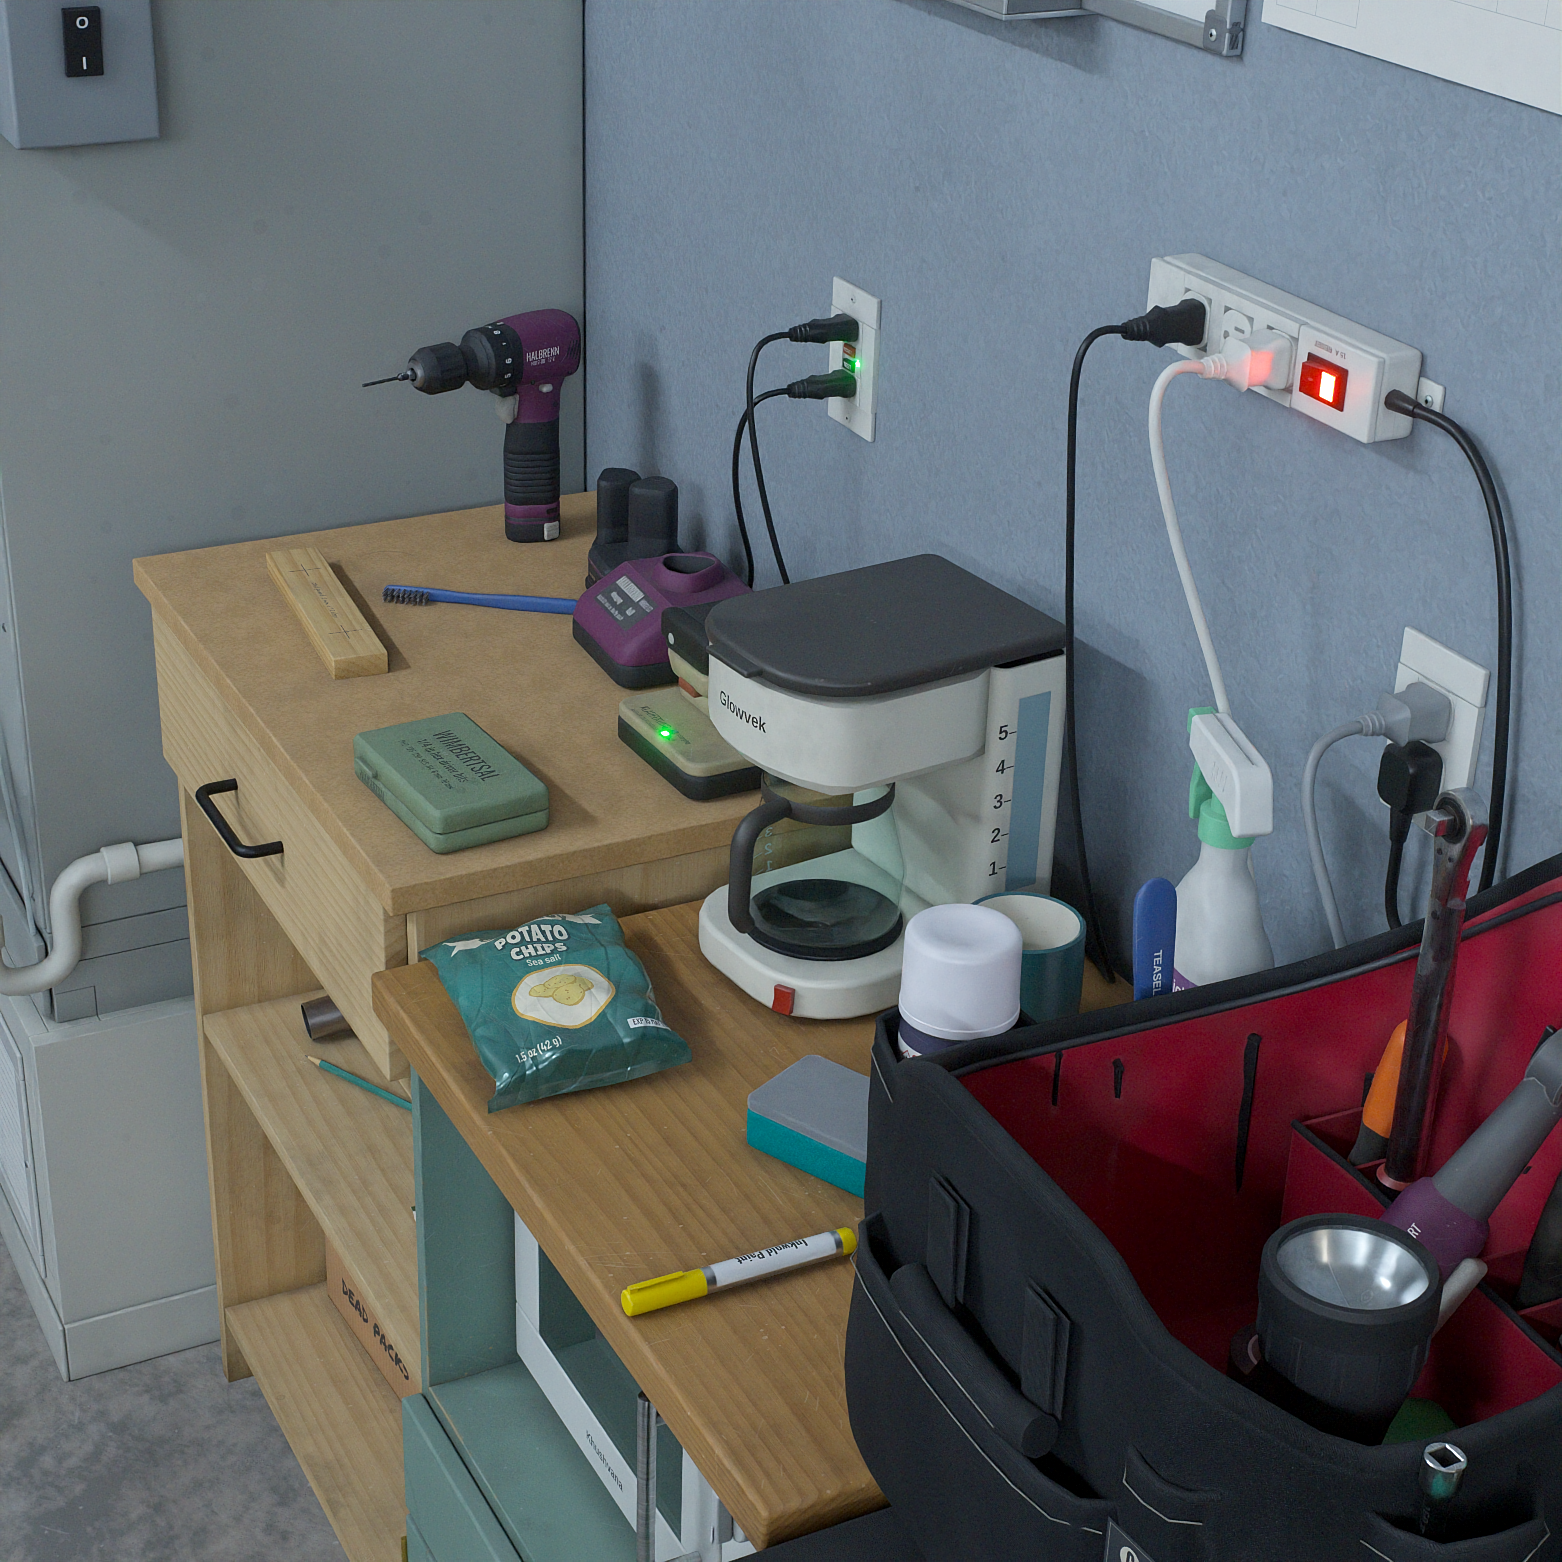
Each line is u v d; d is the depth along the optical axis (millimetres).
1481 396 1480
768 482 2290
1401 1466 1125
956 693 1744
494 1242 1980
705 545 2429
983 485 1973
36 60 2186
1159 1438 1136
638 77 2375
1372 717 1532
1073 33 1766
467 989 1779
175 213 2353
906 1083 1297
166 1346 2805
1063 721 1811
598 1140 1685
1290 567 1661
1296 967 1460
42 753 2505
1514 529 1476
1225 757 1578
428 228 2466
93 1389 2759
